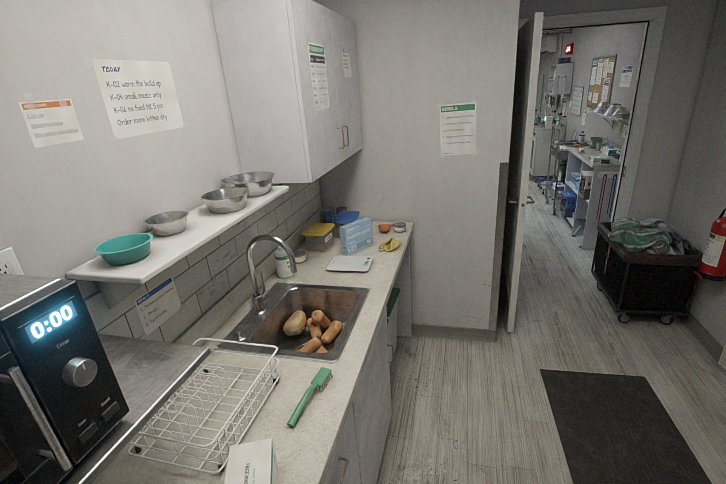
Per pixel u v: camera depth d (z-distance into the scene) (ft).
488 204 7.849
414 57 7.112
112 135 3.463
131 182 3.696
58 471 1.772
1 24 2.568
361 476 4.734
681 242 8.637
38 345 1.678
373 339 4.759
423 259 8.690
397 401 7.564
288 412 3.652
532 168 21.896
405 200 8.248
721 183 8.004
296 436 3.389
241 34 4.800
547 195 19.421
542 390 7.544
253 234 5.895
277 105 5.050
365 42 7.213
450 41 6.865
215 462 3.107
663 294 8.639
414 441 6.685
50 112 2.922
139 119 3.756
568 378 7.757
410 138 7.711
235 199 4.239
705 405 6.875
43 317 1.694
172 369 2.572
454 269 8.601
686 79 8.884
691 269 8.292
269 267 6.350
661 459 5.981
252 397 3.864
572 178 15.545
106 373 2.021
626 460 6.013
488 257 8.296
